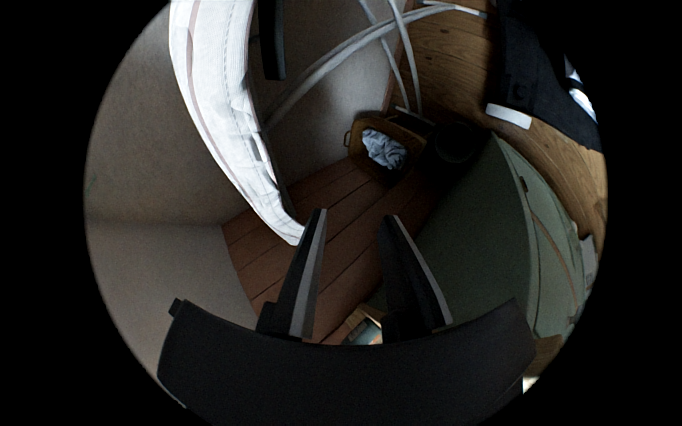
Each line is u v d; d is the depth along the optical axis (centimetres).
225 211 45.7
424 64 46.8
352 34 31.7
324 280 40.6
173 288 16.9
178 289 18.0
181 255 25.3
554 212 11.6
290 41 24.1
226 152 6.5
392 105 72.0
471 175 37.1
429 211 63.6
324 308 35.2
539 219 7.8
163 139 16.5
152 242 18.2
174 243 25.3
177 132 19.1
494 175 20.3
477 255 12.6
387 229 6.8
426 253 29.5
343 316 34.1
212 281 28.5
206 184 33.9
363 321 24.3
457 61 35.0
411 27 36.6
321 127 55.9
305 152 59.2
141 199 15.7
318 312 34.2
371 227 54.9
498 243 10.2
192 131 22.4
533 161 29.0
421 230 53.0
